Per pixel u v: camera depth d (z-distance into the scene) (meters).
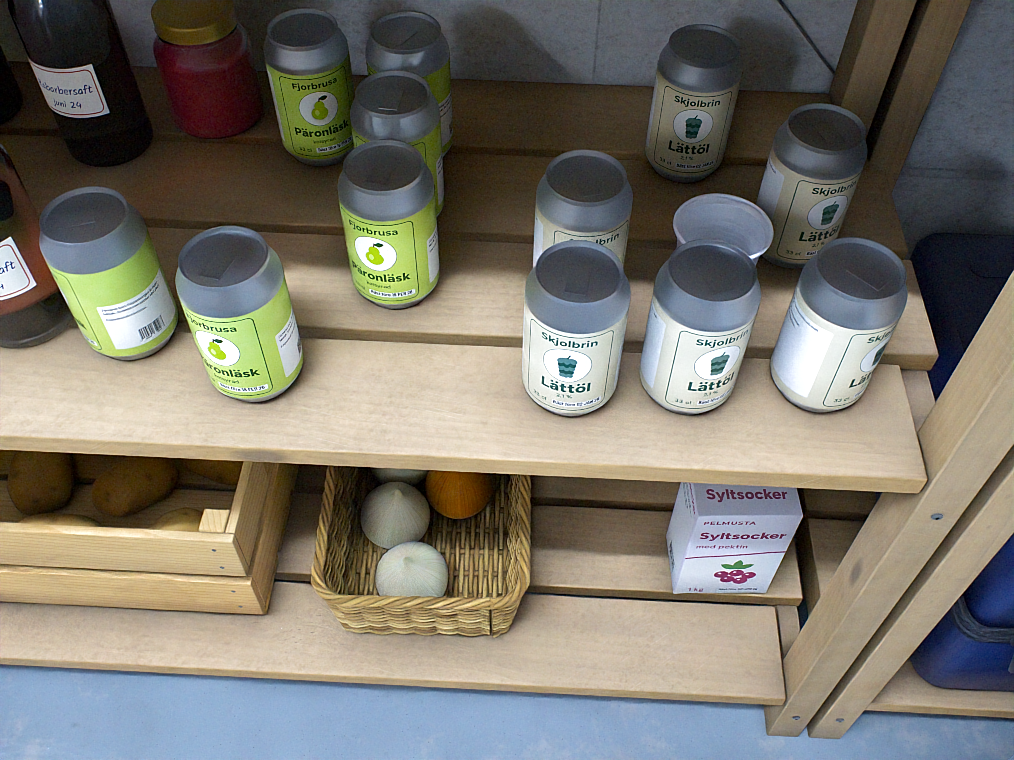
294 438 0.655
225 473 1.053
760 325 0.723
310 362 0.696
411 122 0.695
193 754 1.012
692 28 0.764
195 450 0.656
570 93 0.899
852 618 0.801
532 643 0.987
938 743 1.028
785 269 0.760
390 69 0.746
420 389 0.682
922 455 0.657
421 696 1.053
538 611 1.009
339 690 1.056
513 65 0.914
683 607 1.013
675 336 0.606
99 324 0.653
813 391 0.647
